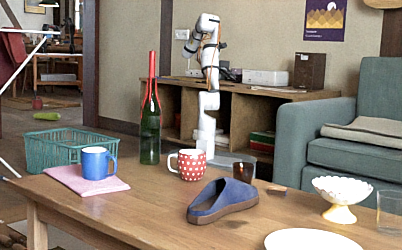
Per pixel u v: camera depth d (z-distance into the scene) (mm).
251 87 2970
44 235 1464
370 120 2574
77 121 5256
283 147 2426
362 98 2717
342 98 2813
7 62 2754
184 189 1416
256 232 1110
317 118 2460
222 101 3595
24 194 1373
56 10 9553
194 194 1373
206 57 2409
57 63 9064
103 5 4689
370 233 1135
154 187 1423
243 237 1077
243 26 3606
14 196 2683
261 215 1225
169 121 3805
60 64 9000
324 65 3127
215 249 1007
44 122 5102
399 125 2471
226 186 1212
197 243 1034
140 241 1047
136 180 1487
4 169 3221
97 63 4806
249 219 1192
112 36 4639
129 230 1089
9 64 2757
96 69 4806
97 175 1409
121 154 3800
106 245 1210
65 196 1306
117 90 4660
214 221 1162
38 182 1422
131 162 1708
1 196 2673
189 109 3336
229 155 2547
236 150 3073
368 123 2552
